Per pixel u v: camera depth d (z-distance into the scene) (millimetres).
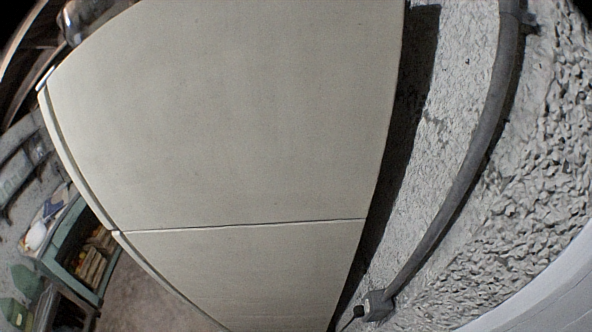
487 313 200
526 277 136
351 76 201
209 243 420
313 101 225
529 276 132
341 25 152
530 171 99
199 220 365
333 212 373
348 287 832
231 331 1116
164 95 189
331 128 254
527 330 285
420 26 178
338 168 303
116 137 211
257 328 1008
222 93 205
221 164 282
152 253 442
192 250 437
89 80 126
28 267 513
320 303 730
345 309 883
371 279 565
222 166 285
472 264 196
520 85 78
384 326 445
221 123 235
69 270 988
